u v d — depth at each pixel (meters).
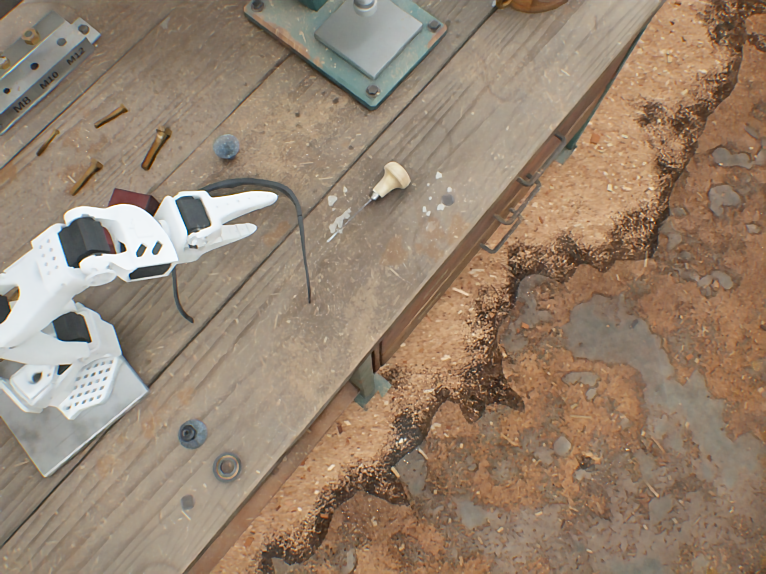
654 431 1.653
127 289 0.866
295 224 0.895
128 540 0.780
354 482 1.615
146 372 0.836
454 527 1.588
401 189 0.907
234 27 0.979
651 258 1.781
